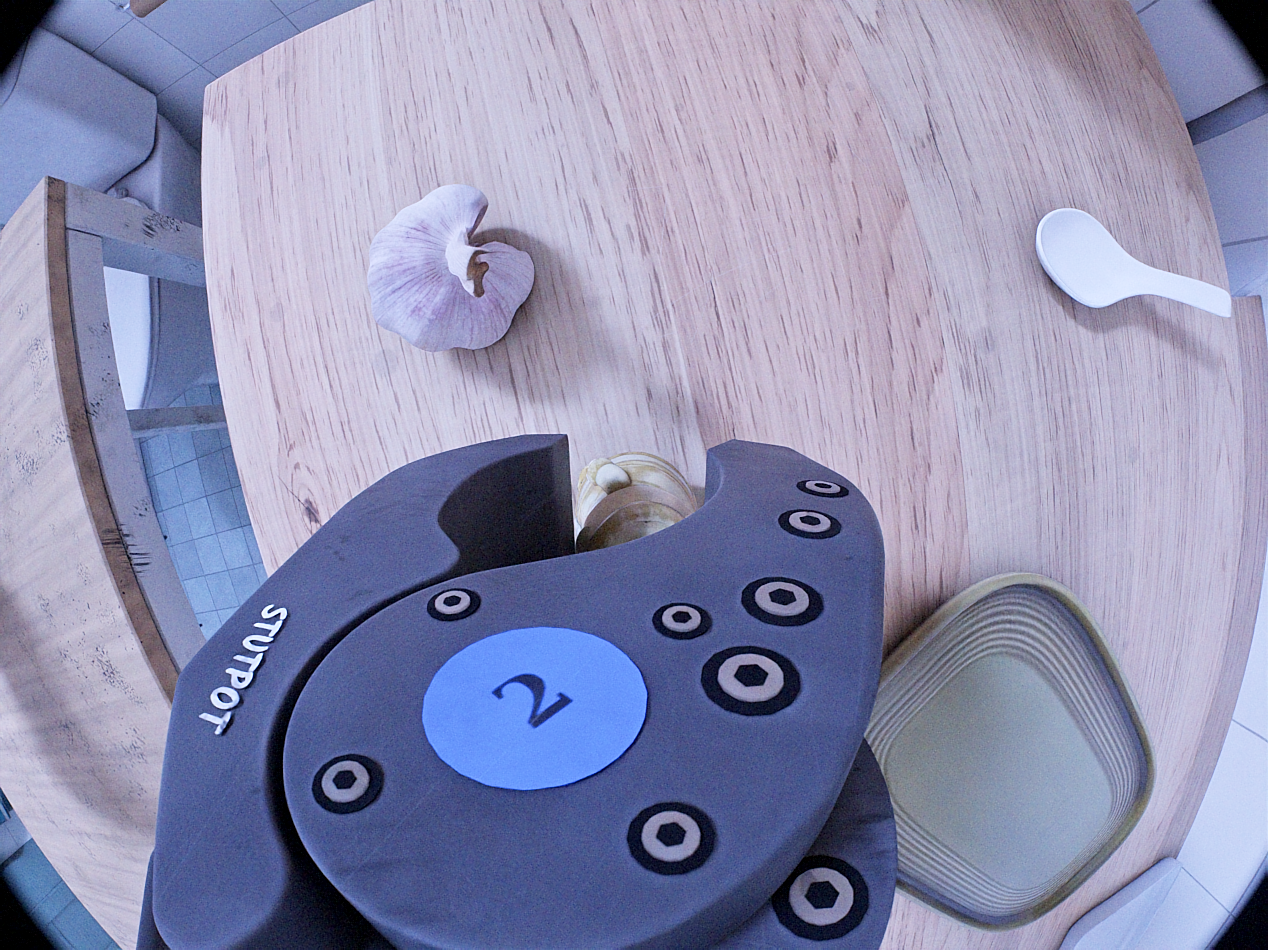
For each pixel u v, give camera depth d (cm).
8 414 15.6
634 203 18.5
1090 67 17.0
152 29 43.5
